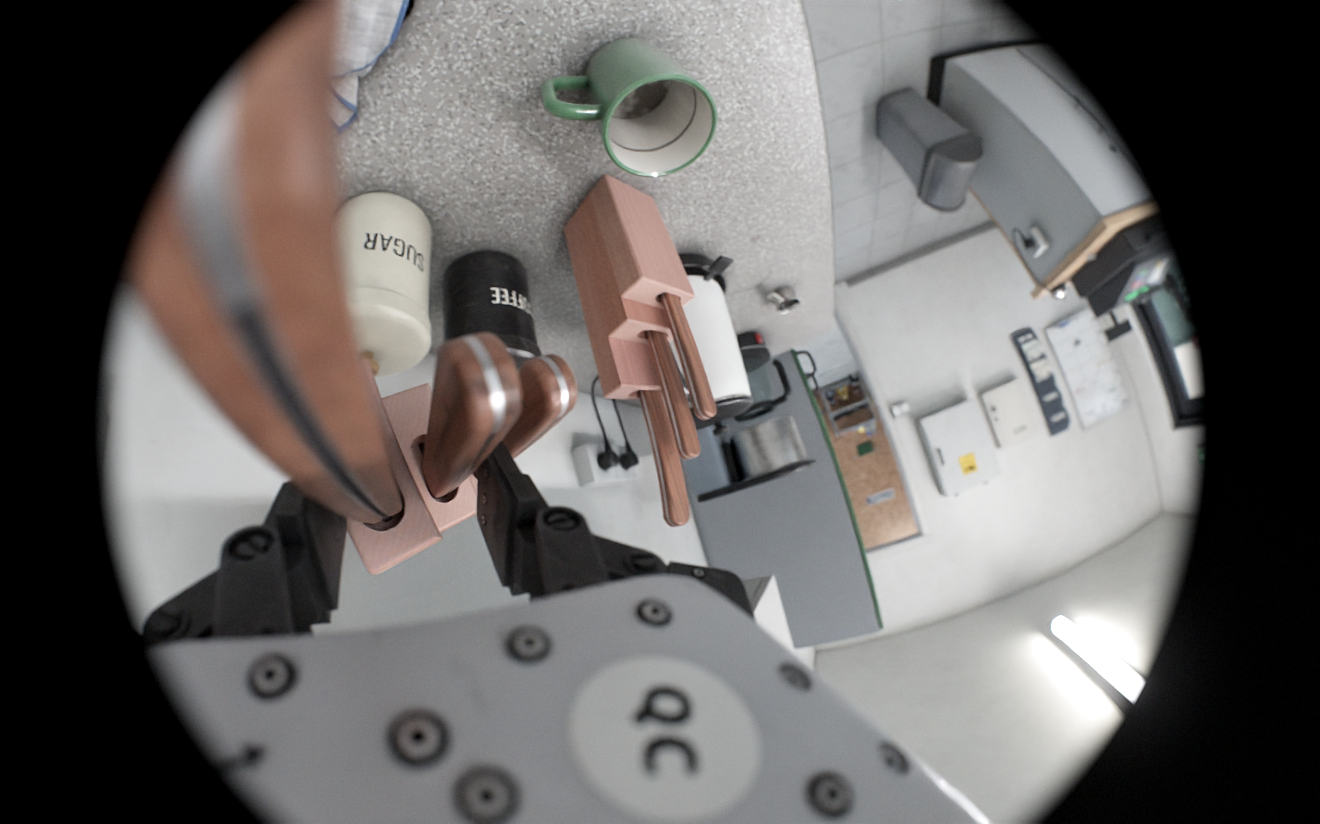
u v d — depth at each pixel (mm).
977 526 1809
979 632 1475
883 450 5757
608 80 162
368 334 212
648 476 982
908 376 2141
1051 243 683
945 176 857
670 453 305
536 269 403
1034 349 1616
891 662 1694
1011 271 1736
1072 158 435
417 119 181
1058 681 745
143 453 124
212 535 174
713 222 404
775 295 567
